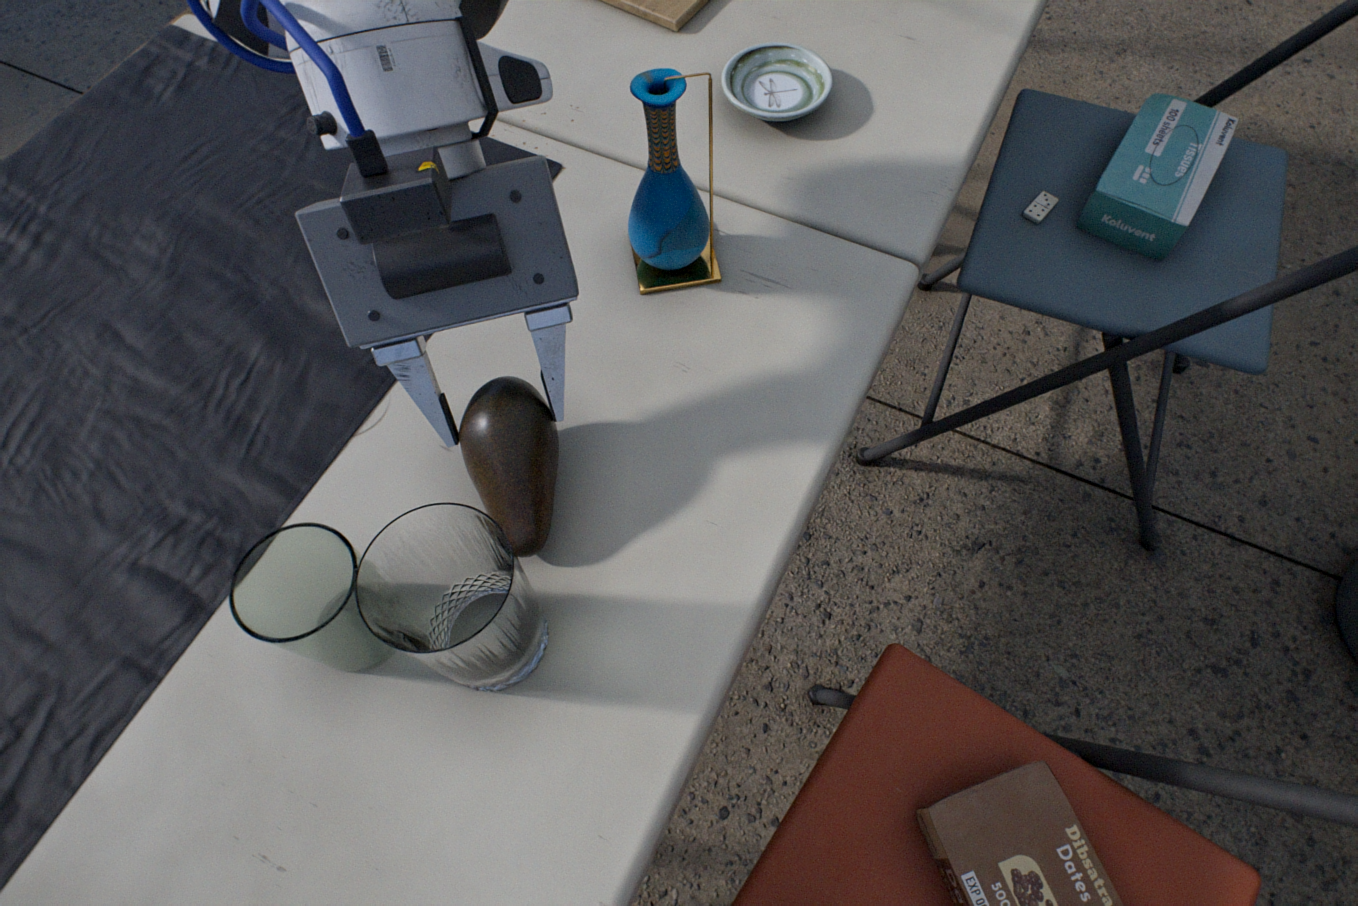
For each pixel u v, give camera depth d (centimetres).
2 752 46.5
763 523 52.4
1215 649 121.9
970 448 138.6
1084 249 98.2
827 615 125.4
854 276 61.7
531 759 45.9
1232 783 60.9
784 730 117.6
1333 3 192.1
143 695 47.9
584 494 53.6
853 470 137.0
